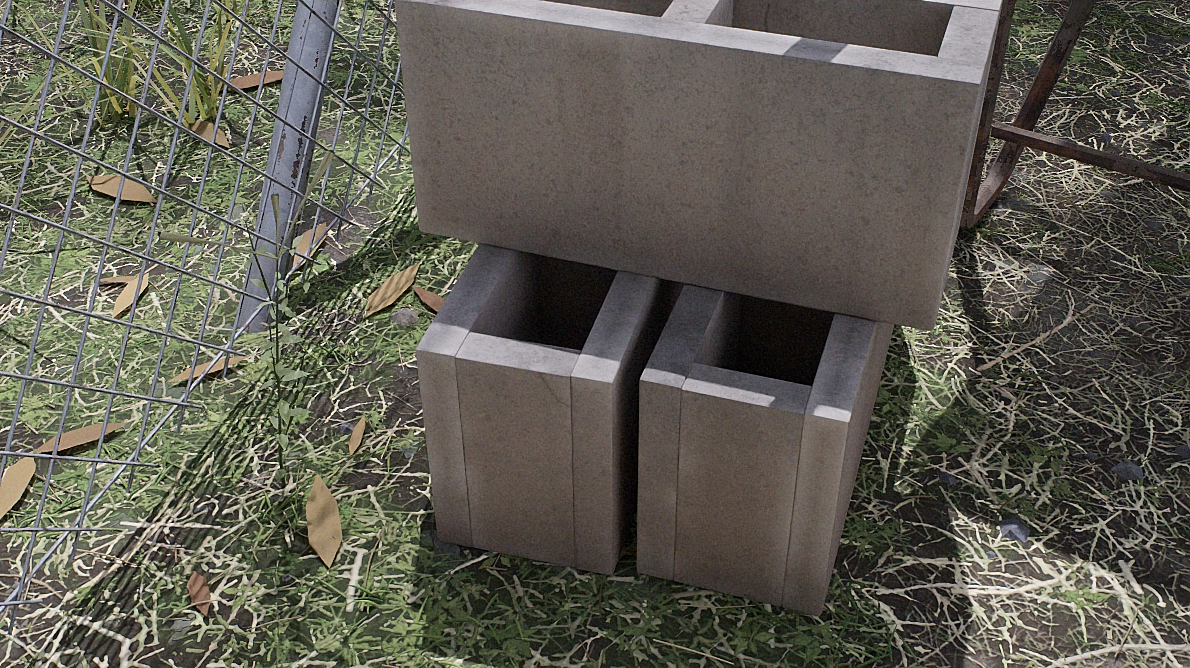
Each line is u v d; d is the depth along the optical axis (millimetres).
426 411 930
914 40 903
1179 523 1024
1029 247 1323
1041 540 1011
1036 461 1080
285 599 969
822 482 873
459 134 940
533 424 909
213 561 999
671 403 873
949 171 830
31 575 921
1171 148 1475
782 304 1021
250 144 1496
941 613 955
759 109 849
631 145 897
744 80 840
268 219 1223
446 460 955
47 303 875
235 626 950
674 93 862
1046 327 1220
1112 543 1008
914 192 847
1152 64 1623
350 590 976
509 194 957
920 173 837
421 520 1031
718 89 850
